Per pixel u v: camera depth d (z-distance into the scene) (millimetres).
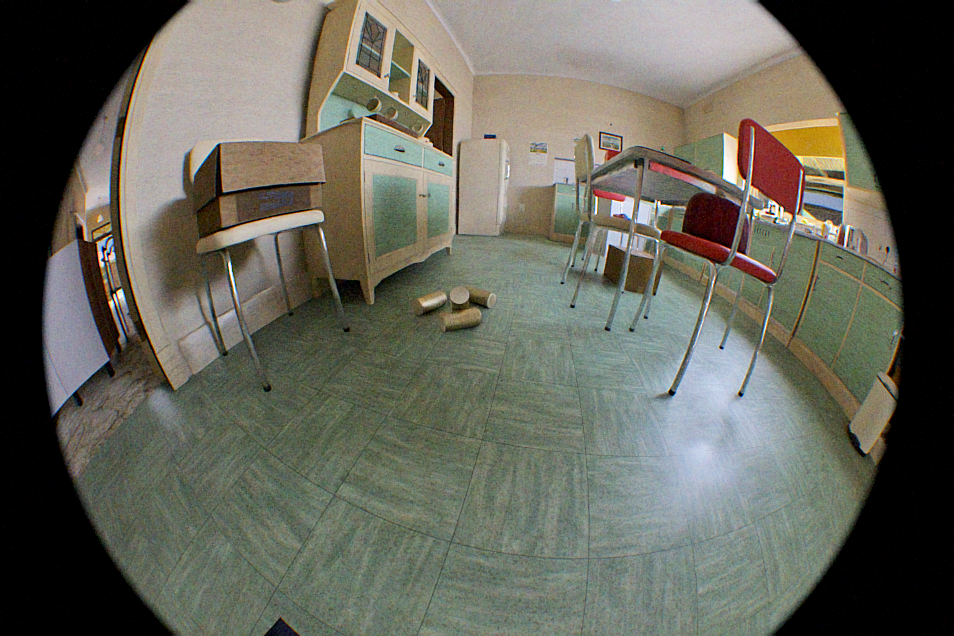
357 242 963
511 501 360
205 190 303
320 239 686
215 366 581
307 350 740
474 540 294
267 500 278
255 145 340
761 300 1111
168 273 378
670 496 309
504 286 1377
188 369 493
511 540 293
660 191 1105
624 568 211
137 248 217
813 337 503
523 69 2523
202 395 448
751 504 196
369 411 537
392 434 484
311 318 958
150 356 357
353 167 806
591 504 338
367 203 911
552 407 572
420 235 1475
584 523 306
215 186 288
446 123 2587
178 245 397
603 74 2123
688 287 1812
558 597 193
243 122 460
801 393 401
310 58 550
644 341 868
